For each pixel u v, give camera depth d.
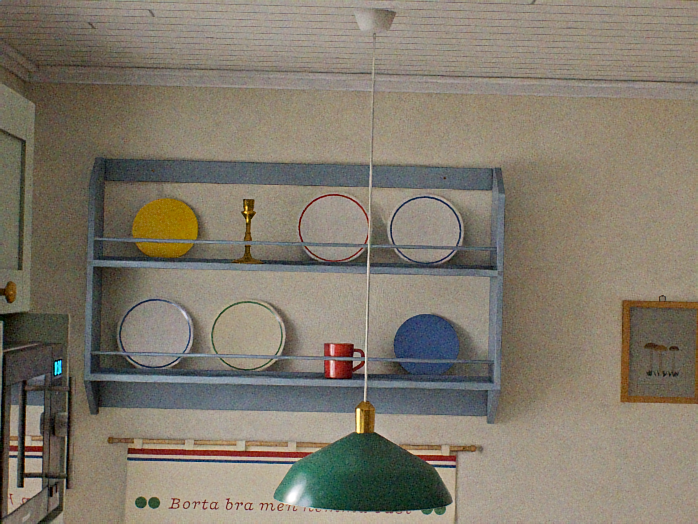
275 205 4.429
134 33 3.795
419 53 4.006
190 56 4.160
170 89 4.429
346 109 4.437
